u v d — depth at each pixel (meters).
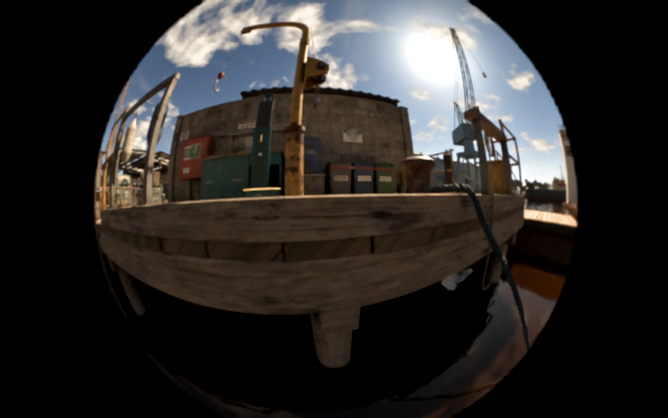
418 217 0.634
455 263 0.728
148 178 0.402
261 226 0.509
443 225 0.686
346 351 0.848
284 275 0.535
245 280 0.503
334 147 3.240
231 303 0.491
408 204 0.618
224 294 0.484
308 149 2.545
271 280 0.525
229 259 0.494
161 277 0.390
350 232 0.573
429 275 0.681
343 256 0.580
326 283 0.569
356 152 3.343
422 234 0.645
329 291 0.573
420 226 0.639
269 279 0.523
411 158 0.992
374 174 3.028
